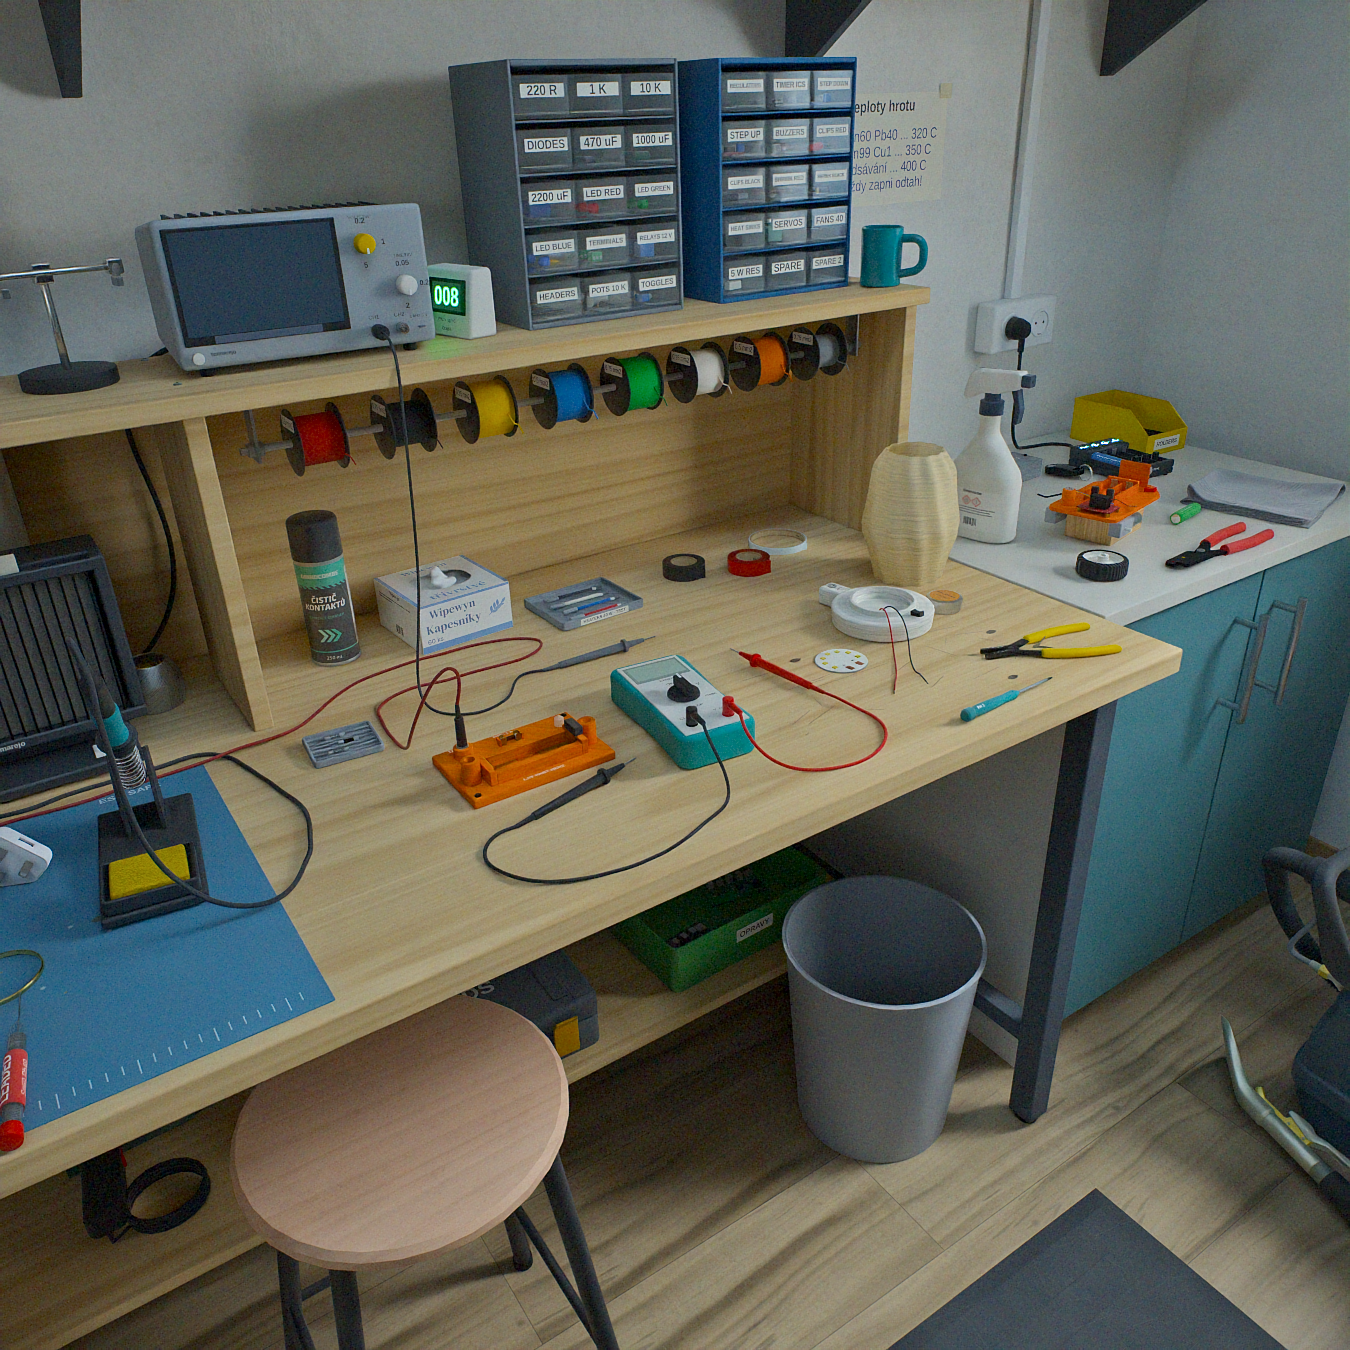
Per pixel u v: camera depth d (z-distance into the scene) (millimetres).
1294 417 1950
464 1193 951
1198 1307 1369
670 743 1066
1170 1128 1613
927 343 1823
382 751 1108
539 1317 1389
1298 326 1902
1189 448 1964
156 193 1141
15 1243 1293
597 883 908
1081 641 1282
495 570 1504
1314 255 1849
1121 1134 1607
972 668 1230
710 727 1056
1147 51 1859
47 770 1064
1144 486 1615
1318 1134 1576
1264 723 1721
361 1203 945
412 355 1115
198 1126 1436
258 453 1090
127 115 1103
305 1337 1183
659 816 991
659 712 1089
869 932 1681
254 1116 1031
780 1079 1717
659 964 1629
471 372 1116
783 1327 1368
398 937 855
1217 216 1965
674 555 1517
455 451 1408
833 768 1049
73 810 1025
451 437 1398
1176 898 1776
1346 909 2031
